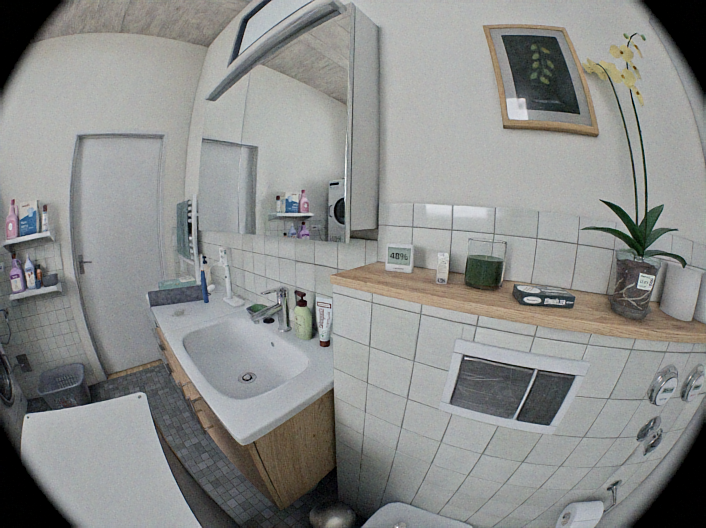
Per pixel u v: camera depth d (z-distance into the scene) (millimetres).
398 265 530
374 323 461
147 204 1476
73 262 929
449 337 373
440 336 382
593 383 214
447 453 388
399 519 409
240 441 346
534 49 296
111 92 866
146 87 1116
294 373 729
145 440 240
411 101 536
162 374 1446
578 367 228
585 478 169
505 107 388
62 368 703
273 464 413
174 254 1678
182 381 725
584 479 169
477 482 341
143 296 1518
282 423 436
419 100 523
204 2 801
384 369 461
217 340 829
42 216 624
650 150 183
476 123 454
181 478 274
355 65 480
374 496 555
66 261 862
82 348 937
